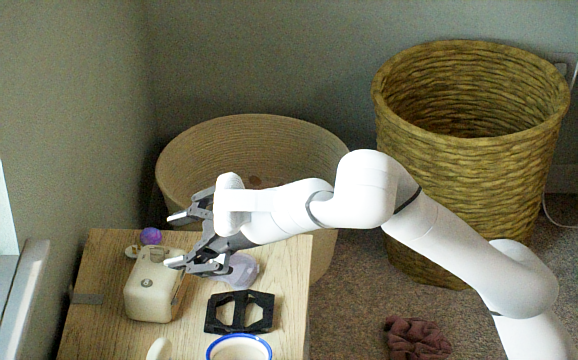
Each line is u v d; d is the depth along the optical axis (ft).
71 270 8.579
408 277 11.236
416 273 11.104
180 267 6.598
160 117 11.727
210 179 11.517
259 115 11.292
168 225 11.734
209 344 8.024
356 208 5.878
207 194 6.592
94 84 9.066
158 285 8.004
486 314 10.916
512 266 6.408
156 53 11.276
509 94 10.952
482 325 10.828
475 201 10.379
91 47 8.924
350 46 11.122
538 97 10.765
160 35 11.153
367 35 11.041
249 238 6.297
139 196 11.000
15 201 7.161
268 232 6.230
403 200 6.119
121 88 10.038
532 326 6.927
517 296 6.496
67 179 8.370
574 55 11.037
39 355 7.814
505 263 6.386
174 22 11.059
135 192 10.806
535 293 6.522
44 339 7.923
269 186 11.210
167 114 11.701
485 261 6.334
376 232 11.640
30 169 7.452
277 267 8.494
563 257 11.388
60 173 8.175
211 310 8.120
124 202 10.340
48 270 7.960
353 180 5.924
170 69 11.378
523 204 10.608
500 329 6.976
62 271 8.327
